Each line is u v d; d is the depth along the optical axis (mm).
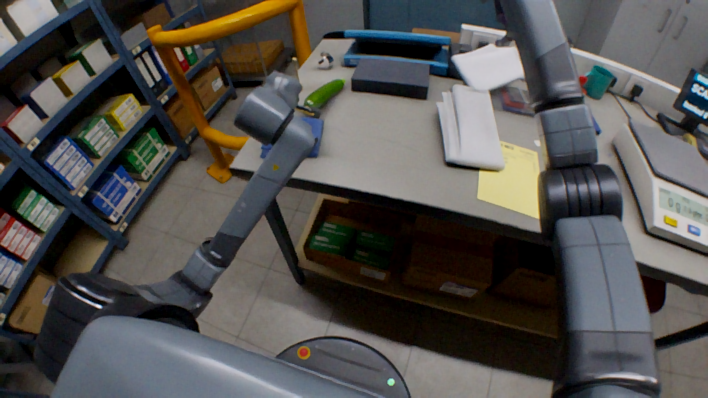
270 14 955
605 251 166
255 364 110
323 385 102
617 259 153
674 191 262
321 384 102
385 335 1135
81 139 1349
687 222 239
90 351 123
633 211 340
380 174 547
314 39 2497
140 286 366
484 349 978
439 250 861
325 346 936
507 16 262
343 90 744
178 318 232
